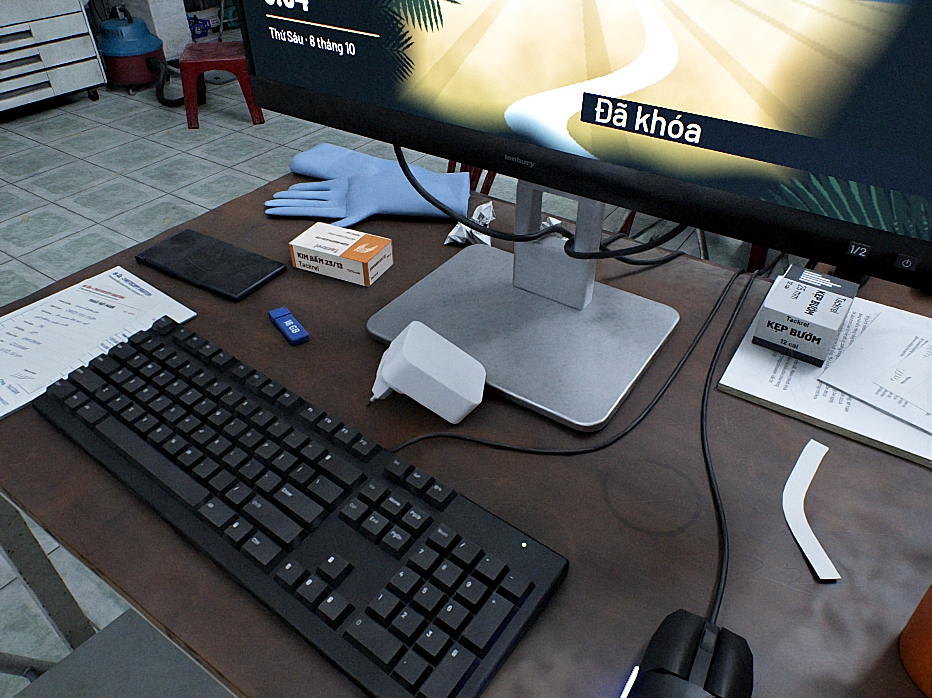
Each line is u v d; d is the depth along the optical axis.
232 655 0.399
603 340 0.620
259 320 0.667
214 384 0.553
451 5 0.495
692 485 0.501
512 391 0.564
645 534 0.467
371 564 0.431
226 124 3.231
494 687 0.384
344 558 0.435
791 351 0.606
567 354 0.603
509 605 0.399
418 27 0.521
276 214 0.831
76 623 0.866
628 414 0.561
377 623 0.402
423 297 0.676
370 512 0.458
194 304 0.689
